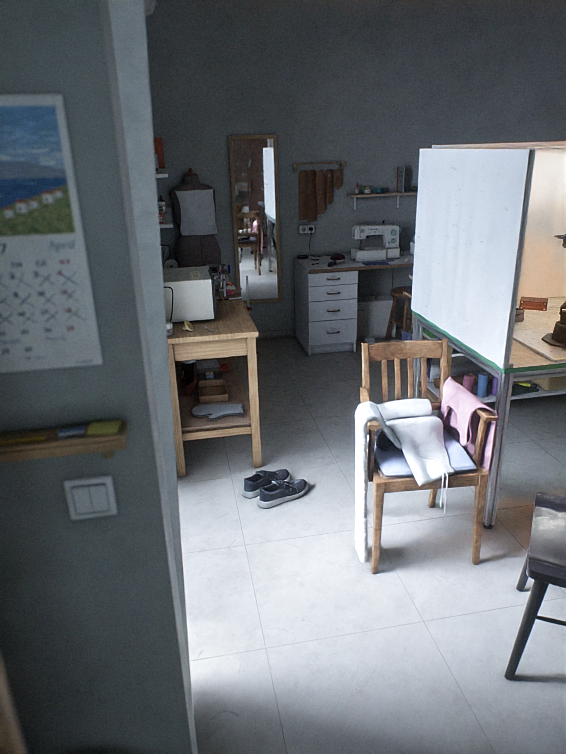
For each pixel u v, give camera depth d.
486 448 2.390
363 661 2.046
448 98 4.989
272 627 2.201
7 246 0.873
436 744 1.758
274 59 4.635
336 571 2.478
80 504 1.047
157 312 1.201
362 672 2.003
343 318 4.910
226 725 1.834
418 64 4.846
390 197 5.205
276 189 4.977
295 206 5.080
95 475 1.039
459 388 2.502
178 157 4.765
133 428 1.020
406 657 2.057
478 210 2.473
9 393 0.958
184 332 2.993
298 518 2.836
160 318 1.208
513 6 4.819
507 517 2.798
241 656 2.080
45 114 0.821
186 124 4.687
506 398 2.480
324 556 2.570
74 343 0.944
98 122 0.839
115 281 0.924
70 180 0.857
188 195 4.482
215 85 4.624
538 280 3.393
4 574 1.078
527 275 3.365
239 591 2.383
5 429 0.979
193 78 4.578
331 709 1.876
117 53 1.025
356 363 4.796
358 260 4.915
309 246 5.107
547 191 3.206
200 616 2.262
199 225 4.574
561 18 4.923
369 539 2.672
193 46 4.499
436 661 2.037
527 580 2.310
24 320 0.917
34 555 1.075
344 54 4.715
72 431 0.952
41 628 1.136
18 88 0.806
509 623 2.188
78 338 0.942
